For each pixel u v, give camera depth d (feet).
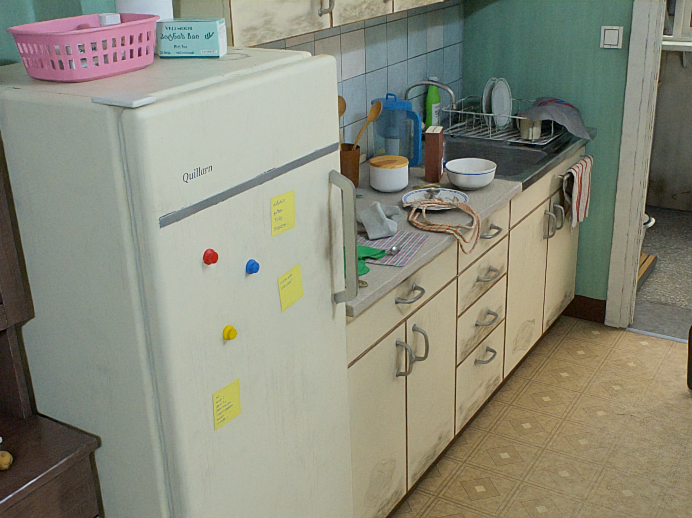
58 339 5.202
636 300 12.744
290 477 6.037
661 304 12.593
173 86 4.702
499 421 9.893
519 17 11.236
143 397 4.949
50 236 4.899
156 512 5.274
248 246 5.147
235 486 5.472
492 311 9.210
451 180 8.855
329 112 5.649
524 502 8.549
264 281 5.352
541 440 9.519
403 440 7.915
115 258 4.660
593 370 10.894
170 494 5.200
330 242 5.946
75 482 5.174
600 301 11.991
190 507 5.118
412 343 7.712
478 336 9.112
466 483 8.856
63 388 5.353
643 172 11.163
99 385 5.138
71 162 4.583
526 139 10.546
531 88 11.476
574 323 12.121
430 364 8.144
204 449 5.125
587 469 9.008
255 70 5.235
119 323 4.834
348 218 5.814
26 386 5.572
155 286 4.569
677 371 10.806
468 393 9.154
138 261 4.628
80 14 6.225
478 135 11.046
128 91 4.609
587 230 11.737
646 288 13.127
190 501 5.106
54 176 4.698
